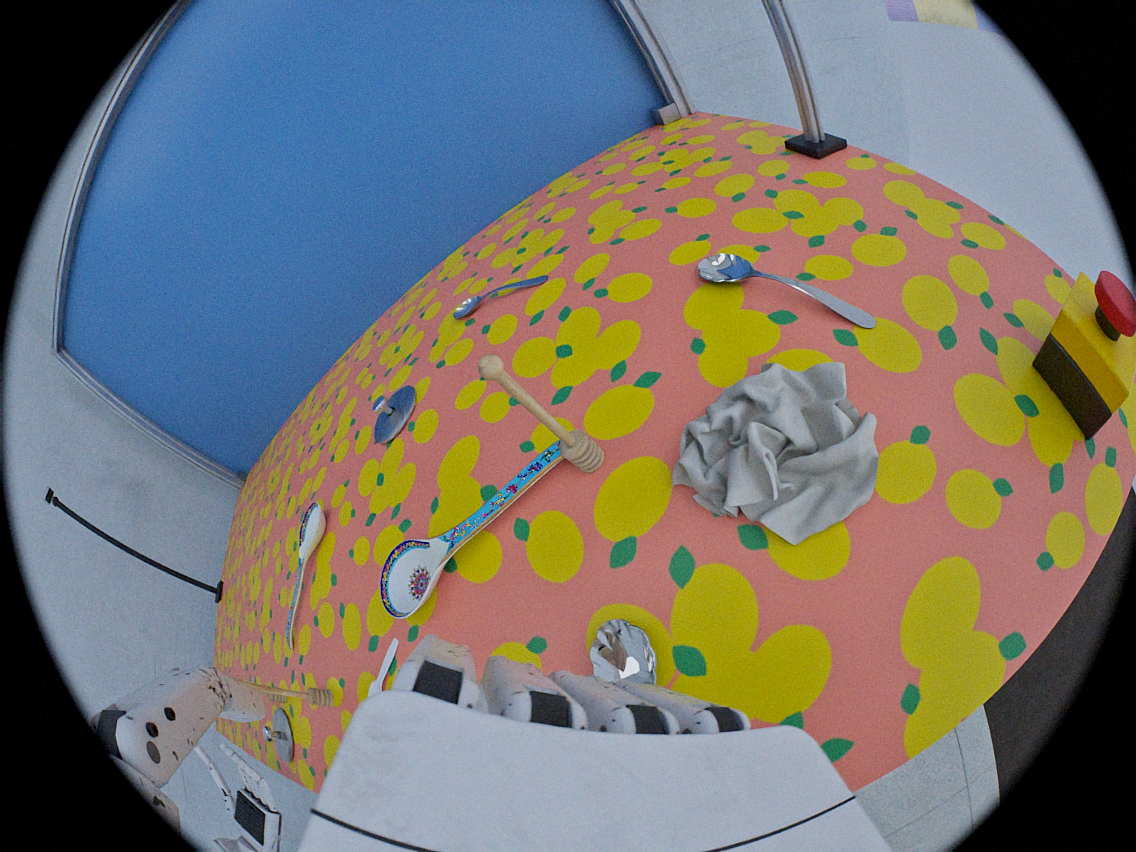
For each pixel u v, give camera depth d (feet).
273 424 2.598
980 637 0.228
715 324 0.803
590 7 1.141
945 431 0.415
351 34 0.909
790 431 0.529
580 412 0.877
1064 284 0.247
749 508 0.555
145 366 1.601
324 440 1.750
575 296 1.143
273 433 2.664
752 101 1.812
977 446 0.363
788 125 1.968
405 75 1.231
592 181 1.660
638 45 1.354
